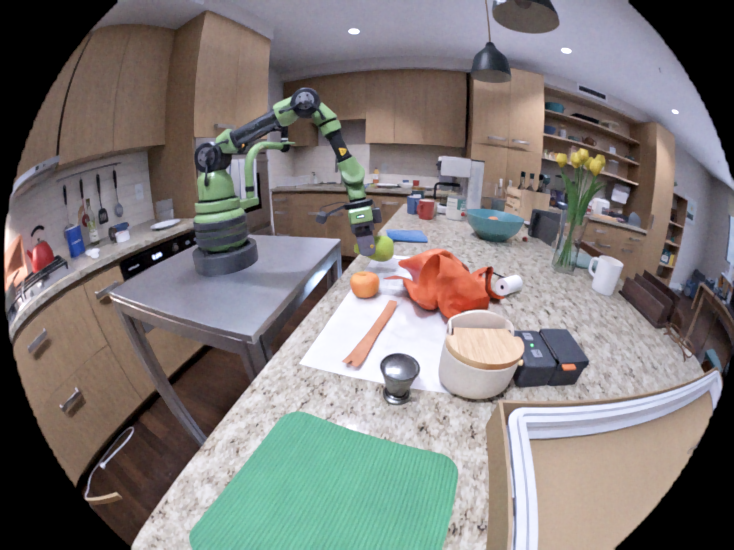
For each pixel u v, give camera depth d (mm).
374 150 3089
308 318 457
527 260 766
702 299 897
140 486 526
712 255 1560
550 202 2505
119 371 800
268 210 2050
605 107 1837
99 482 349
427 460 212
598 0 364
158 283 484
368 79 2481
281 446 220
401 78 2399
